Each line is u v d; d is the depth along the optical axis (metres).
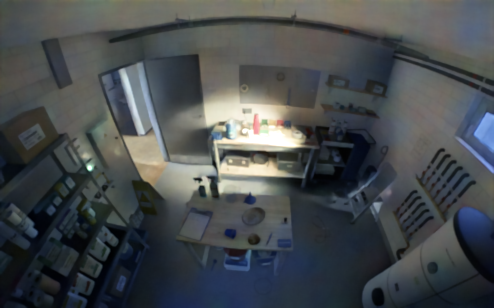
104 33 1.324
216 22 1.424
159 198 2.733
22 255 0.585
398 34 1.310
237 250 2.051
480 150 0.996
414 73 1.681
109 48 1.477
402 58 1.778
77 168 1.373
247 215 1.623
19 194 0.754
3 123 0.564
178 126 2.923
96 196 1.624
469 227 0.728
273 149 2.607
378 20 1.021
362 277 1.933
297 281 1.940
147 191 2.324
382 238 2.348
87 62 1.244
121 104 4.633
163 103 2.634
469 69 0.925
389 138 2.356
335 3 0.865
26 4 0.251
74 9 0.468
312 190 3.076
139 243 2.057
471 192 1.023
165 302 1.641
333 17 1.390
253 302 1.747
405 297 1.078
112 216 1.933
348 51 2.076
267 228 1.540
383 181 2.495
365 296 1.642
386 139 2.433
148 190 2.314
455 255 0.724
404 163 2.022
